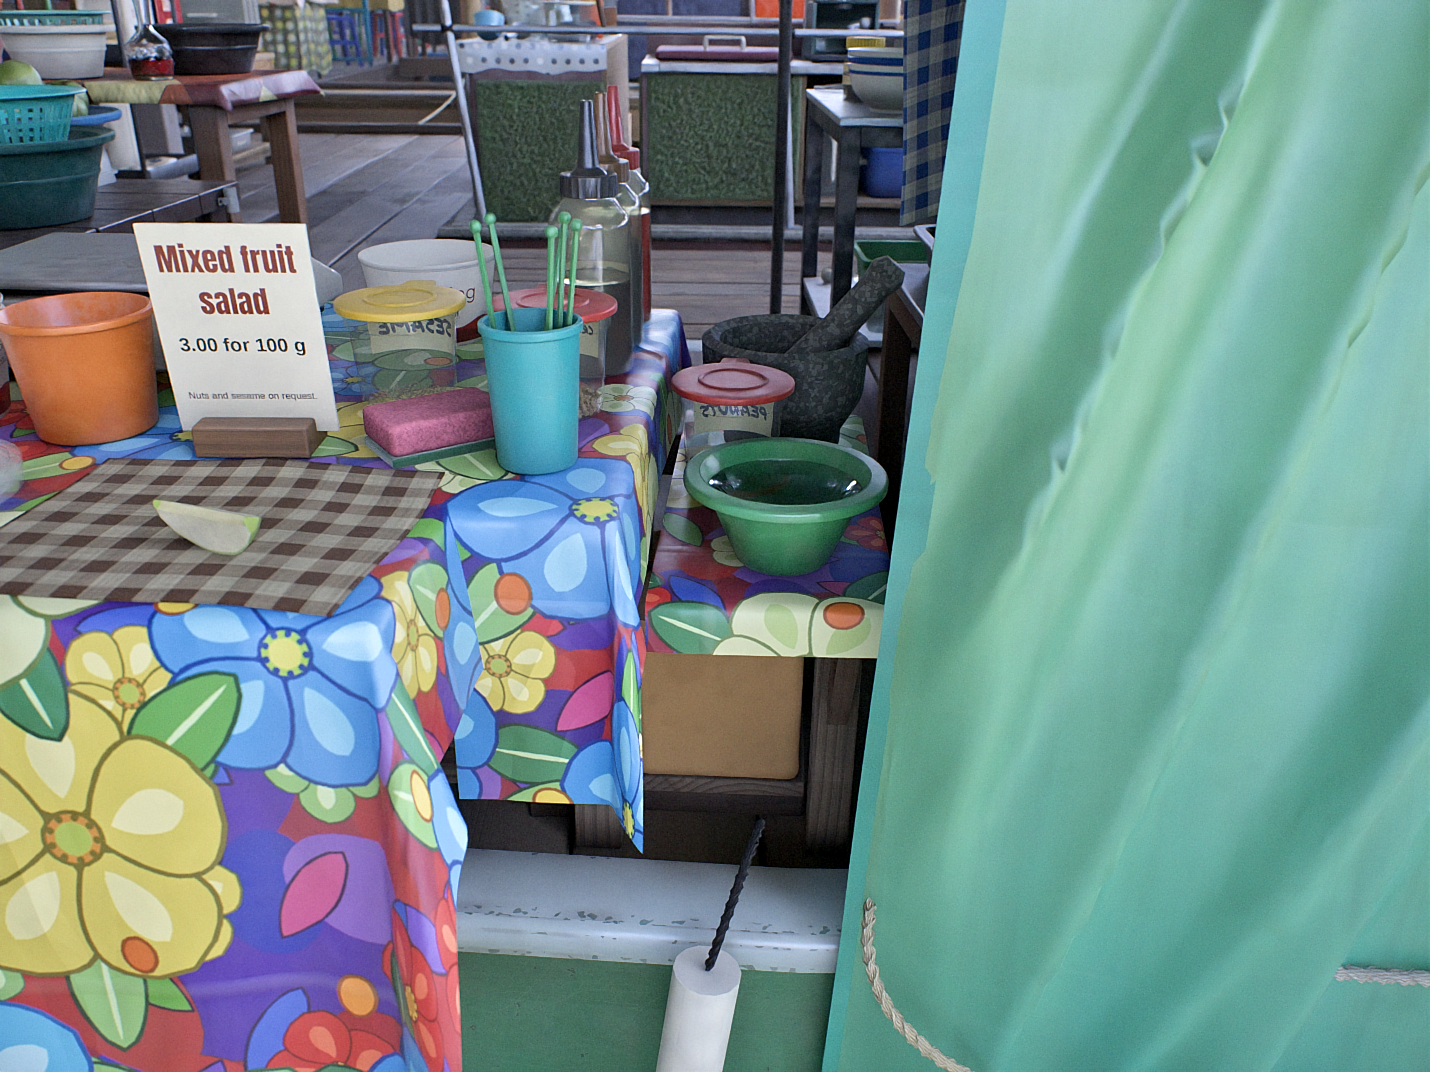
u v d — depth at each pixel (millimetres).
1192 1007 774
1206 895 762
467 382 917
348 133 6032
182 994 628
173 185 1682
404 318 787
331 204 4034
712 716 1004
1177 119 587
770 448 889
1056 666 705
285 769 591
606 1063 932
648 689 993
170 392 885
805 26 3595
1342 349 611
